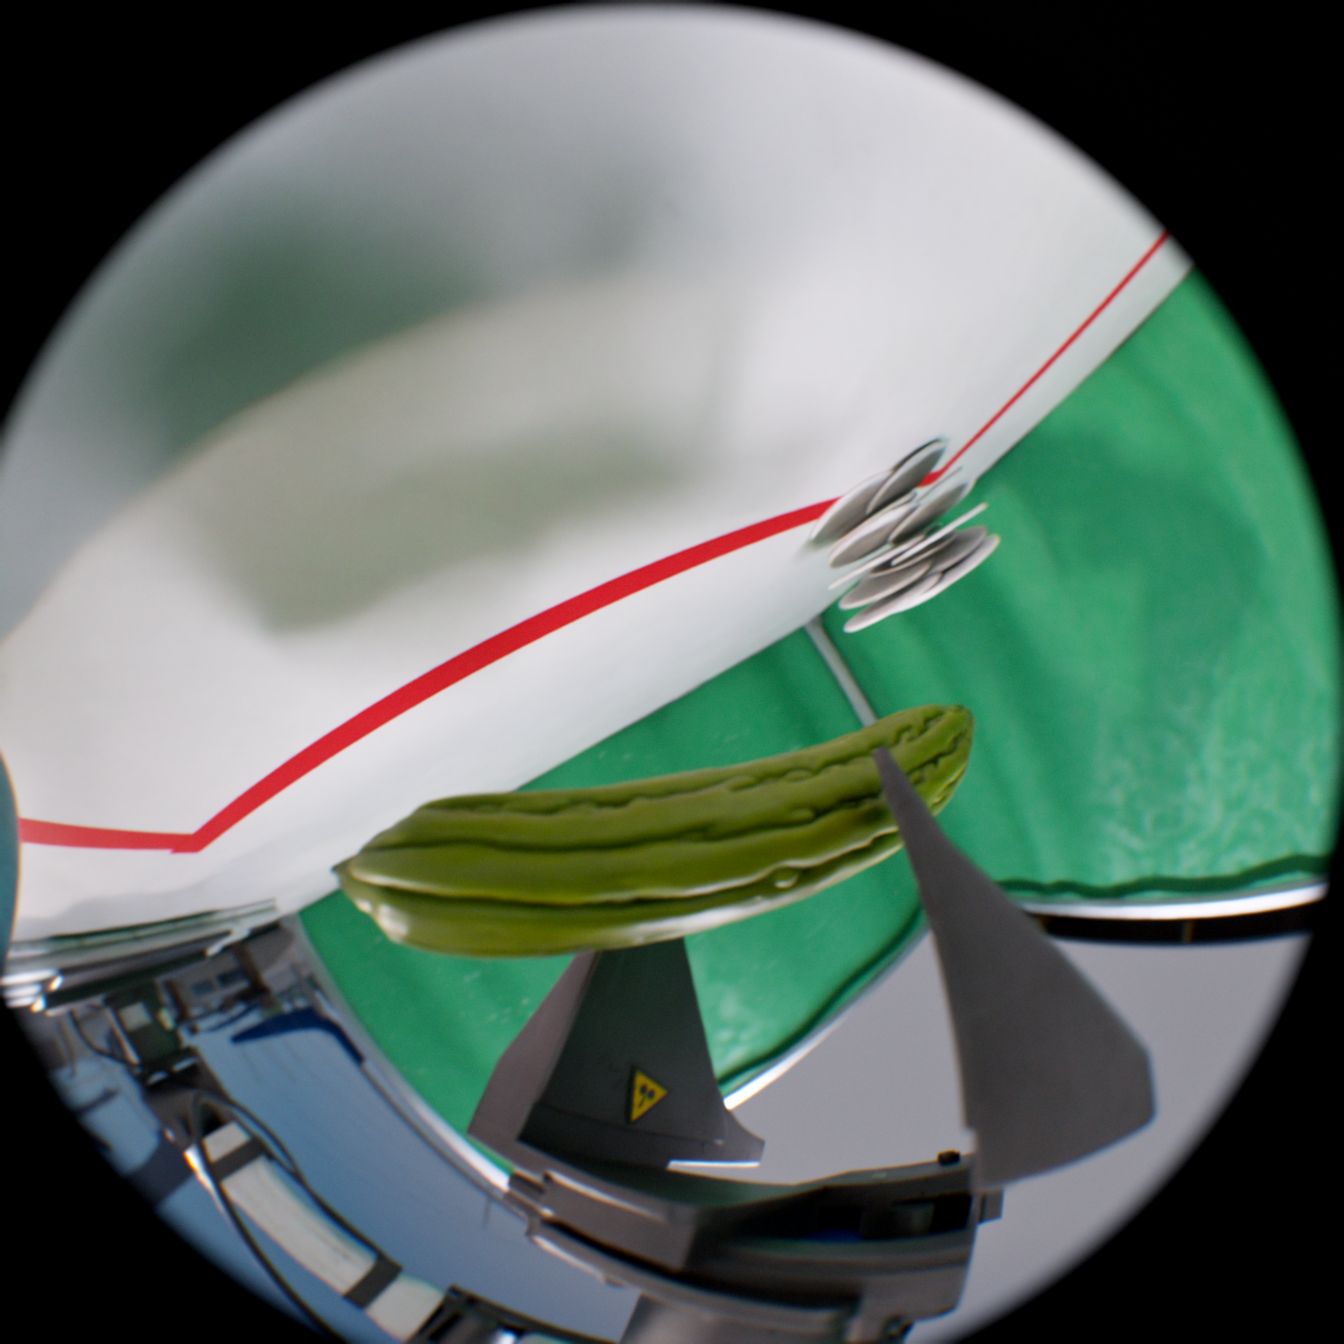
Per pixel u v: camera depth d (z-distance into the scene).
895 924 0.624
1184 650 0.151
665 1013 0.083
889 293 0.055
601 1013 0.071
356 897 0.062
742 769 0.085
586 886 0.061
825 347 0.074
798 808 0.076
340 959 0.447
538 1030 0.067
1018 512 0.302
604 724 0.480
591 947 0.070
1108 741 0.282
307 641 0.077
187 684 0.053
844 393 0.098
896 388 0.103
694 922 0.068
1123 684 0.248
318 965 0.412
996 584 0.367
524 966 0.505
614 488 0.100
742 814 0.072
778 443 0.115
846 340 0.073
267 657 0.070
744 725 0.667
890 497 0.214
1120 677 0.250
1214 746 0.121
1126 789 0.263
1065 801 0.366
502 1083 0.057
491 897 0.059
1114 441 0.143
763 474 0.131
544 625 0.154
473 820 0.066
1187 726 0.161
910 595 0.184
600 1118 0.055
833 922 0.612
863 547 0.222
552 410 0.065
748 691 0.681
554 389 0.060
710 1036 0.526
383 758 0.173
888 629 0.579
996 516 0.328
